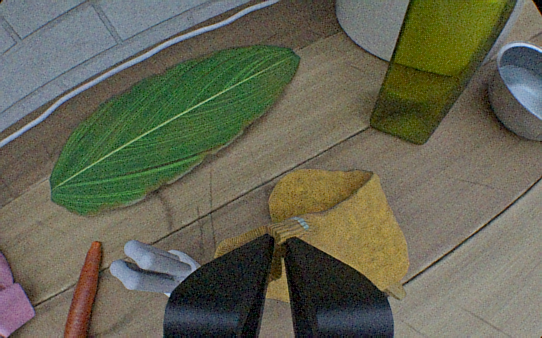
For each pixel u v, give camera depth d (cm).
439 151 27.8
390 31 29.6
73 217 29.5
